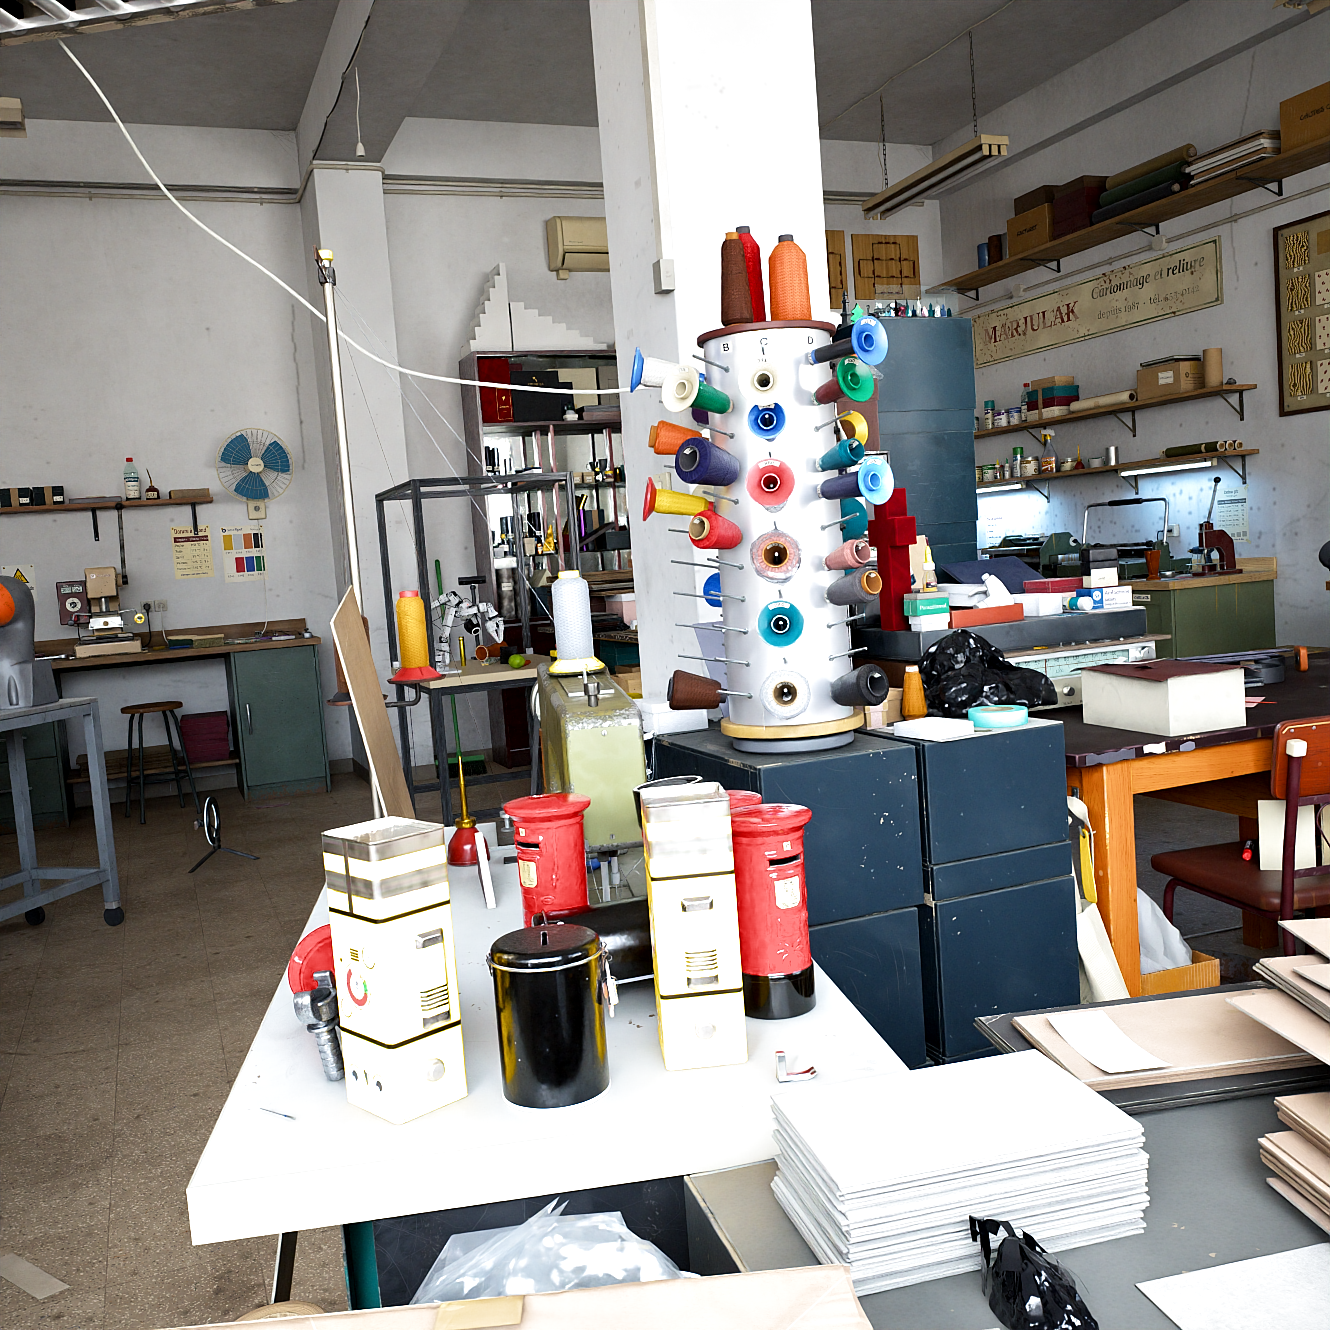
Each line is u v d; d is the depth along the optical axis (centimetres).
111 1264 227.1
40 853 597.3
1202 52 636.7
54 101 662.2
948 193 853.4
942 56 693.2
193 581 736.1
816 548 213.2
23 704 430.4
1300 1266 70.0
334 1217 91.0
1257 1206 76.8
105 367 713.5
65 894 433.3
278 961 400.4
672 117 261.1
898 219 858.6
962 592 291.9
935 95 754.6
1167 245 686.2
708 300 266.0
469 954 138.5
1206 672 240.9
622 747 139.0
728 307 213.3
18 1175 264.9
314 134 672.7
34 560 705.0
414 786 575.5
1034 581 307.4
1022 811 226.0
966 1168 71.8
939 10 631.4
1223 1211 76.6
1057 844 228.7
